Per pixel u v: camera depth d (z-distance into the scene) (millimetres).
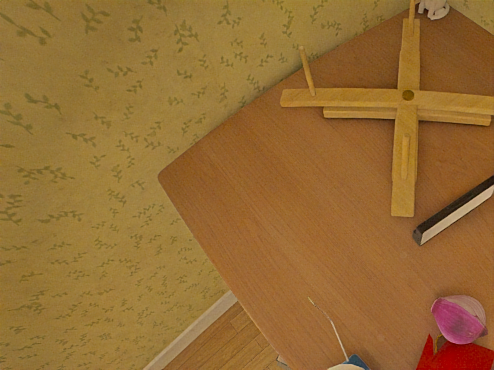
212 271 1044
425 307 523
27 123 422
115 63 437
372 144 596
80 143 478
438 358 484
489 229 557
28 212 497
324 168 583
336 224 556
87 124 466
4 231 496
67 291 655
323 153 591
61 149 466
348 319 517
